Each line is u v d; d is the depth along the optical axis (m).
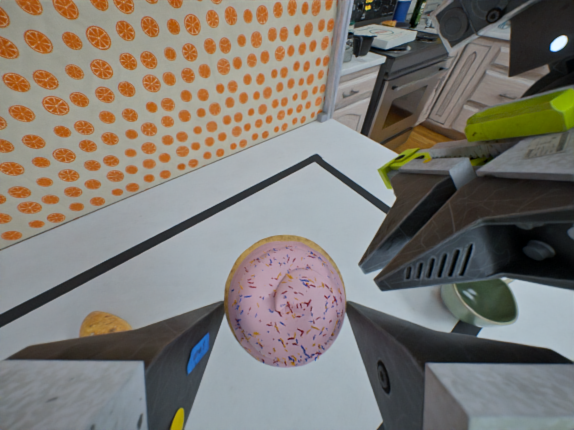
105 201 0.522
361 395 0.297
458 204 0.082
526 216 0.063
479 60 1.821
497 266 0.079
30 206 0.438
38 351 0.053
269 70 0.564
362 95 1.430
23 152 0.382
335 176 0.592
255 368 0.318
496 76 1.768
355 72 1.266
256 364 0.321
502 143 0.094
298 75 0.627
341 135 0.728
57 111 0.376
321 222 0.491
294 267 0.091
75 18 0.325
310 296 0.081
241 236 0.469
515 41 0.092
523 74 1.660
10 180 0.395
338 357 0.326
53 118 0.378
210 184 0.579
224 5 0.423
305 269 0.087
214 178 0.594
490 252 0.078
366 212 0.508
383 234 0.105
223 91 0.526
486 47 1.756
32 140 0.380
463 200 0.082
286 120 0.709
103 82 0.388
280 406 0.291
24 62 0.322
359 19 1.620
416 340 0.058
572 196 0.056
